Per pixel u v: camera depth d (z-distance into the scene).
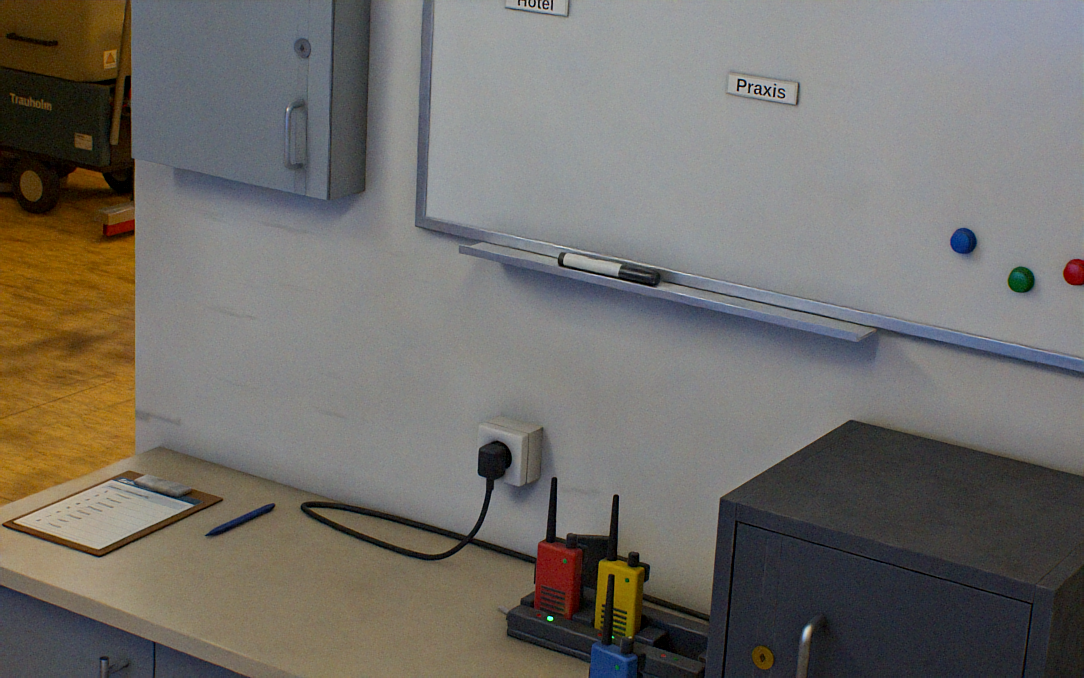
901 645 2.117
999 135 2.286
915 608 2.099
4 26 7.401
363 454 2.896
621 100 2.535
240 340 2.975
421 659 2.481
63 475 5.157
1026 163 2.276
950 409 2.403
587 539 2.653
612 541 2.482
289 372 2.938
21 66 7.398
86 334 6.231
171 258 3.013
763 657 2.213
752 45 2.424
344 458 2.917
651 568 2.676
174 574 2.674
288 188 2.761
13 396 5.682
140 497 2.898
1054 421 2.337
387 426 2.862
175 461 3.050
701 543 2.626
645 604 2.662
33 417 5.535
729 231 2.493
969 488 2.257
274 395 2.962
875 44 2.341
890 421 2.447
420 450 2.840
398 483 2.873
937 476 2.287
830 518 2.154
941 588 2.079
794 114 2.414
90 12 7.197
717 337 2.550
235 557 2.735
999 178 2.296
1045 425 2.344
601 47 2.534
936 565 2.074
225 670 2.548
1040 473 2.313
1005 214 2.302
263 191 2.892
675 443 2.615
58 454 5.290
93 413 5.588
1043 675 2.037
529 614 2.534
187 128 2.834
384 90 2.742
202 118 2.816
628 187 2.556
